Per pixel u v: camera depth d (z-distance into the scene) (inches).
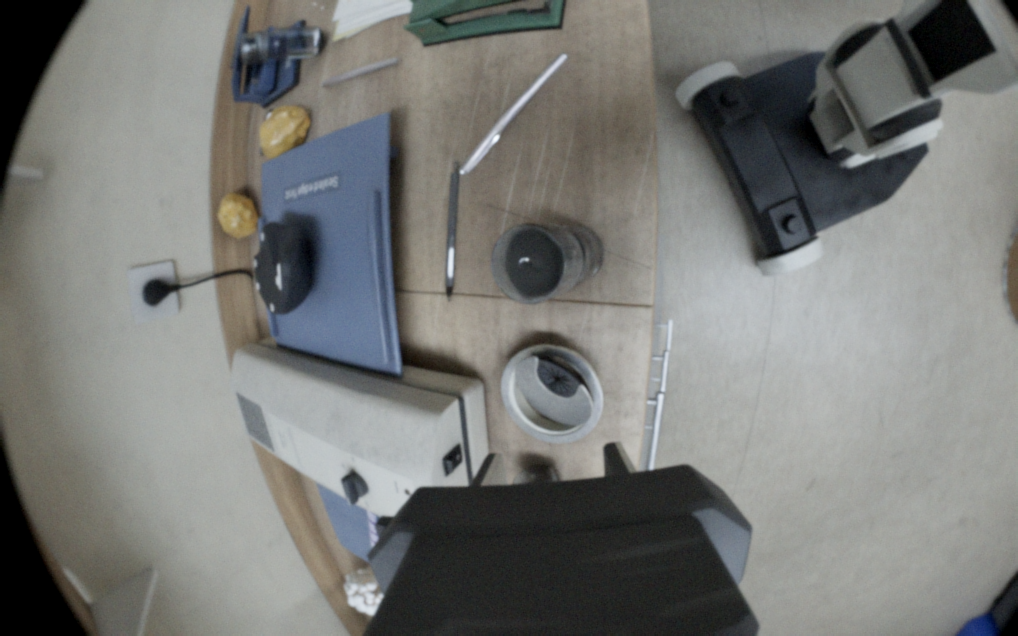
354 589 19.10
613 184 10.61
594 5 9.28
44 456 5.41
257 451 19.76
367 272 12.64
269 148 13.30
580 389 10.71
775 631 47.25
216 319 17.86
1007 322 23.98
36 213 5.20
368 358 13.62
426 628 2.10
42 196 5.38
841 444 38.41
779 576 45.16
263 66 13.24
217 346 17.98
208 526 15.63
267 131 12.95
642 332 11.31
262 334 20.19
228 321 17.94
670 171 40.37
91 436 8.86
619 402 12.09
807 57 25.72
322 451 12.71
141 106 10.04
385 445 11.23
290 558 21.91
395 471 11.02
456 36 10.85
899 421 34.32
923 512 33.28
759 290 39.52
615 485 4.00
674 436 47.36
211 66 13.58
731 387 43.16
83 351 8.91
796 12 28.61
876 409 35.67
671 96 37.98
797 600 44.51
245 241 18.64
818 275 36.28
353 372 14.24
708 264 41.22
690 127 38.18
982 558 26.18
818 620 43.34
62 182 6.47
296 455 13.92
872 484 37.02
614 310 11.48
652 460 15.42
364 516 17.31
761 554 45.75
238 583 16.62
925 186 27.61
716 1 32.19
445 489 4.24
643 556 2.82
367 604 19.33
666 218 41.87
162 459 13.38
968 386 28.54
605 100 10.05
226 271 17.54
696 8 33.45
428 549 3.16
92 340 9.51
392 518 4.19
